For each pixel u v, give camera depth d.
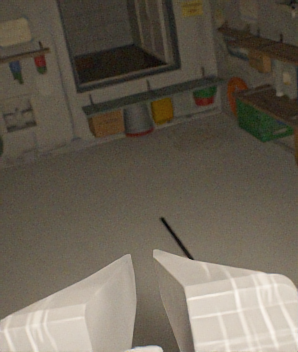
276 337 0.127
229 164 4.094
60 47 4.580
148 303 2.726
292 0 3.365
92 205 3.844
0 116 4.623
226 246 3.081
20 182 4.453
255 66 3.783
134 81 4.874
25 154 4.781
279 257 2.900
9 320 0.140
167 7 4.766
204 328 0.133
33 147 4.827
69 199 3.998
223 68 4.904
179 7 4.748
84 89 4.801
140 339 2.495
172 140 4.753
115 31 7.801
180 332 0.171
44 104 4.716
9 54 4.482
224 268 0.155
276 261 2.871
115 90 4.854
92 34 7.722
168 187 3.906
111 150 4.777
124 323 0.182
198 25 4.856
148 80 4.903
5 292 3.027
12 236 3.618
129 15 7.725
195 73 5.015
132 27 7.740
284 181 3.692
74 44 7.701
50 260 3.259
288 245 2.988
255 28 4.092
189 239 3.215
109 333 0.162
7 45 4.450
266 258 2.911
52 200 4.031
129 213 3.641
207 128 4.878
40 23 4.464
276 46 3.662
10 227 3.743
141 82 4.897
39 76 4.617
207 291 0.137
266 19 3.890
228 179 3.863
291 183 3.649
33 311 0.143
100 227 3.530
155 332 2.521
